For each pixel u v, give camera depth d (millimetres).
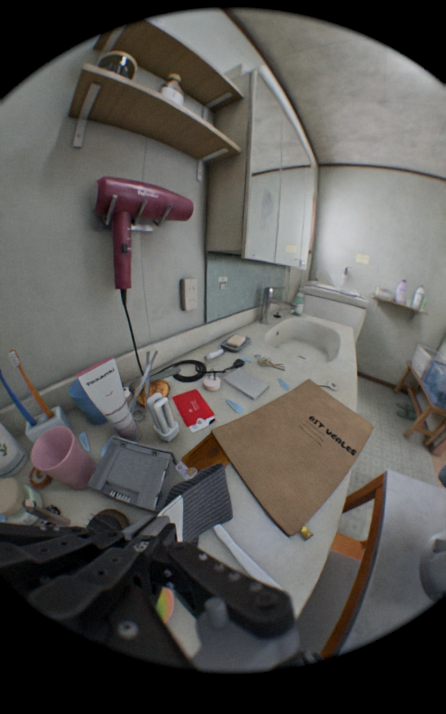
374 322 1413
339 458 213
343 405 328
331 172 1081
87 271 240
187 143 233
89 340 283
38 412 192
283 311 1082
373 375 1557
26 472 110
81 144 111
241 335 639
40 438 121
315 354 839
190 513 107
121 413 203
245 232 372
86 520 100
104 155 156
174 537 57
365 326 1489
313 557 89
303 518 134
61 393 234
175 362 474
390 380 1428
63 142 87
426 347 1058
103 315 296
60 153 96
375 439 904
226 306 629
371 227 1110
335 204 1227
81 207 180
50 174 106
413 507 115
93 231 219
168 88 101
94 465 168
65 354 244
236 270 607
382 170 767
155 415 218
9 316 138
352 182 1013
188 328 520
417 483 151
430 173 459
